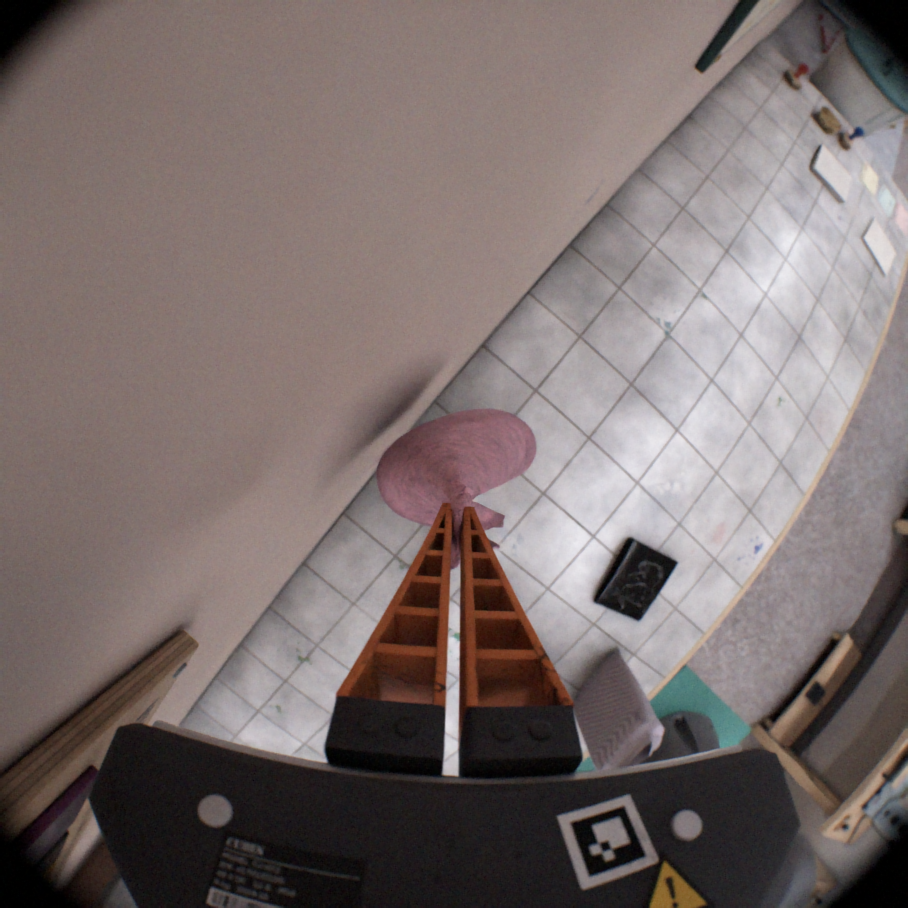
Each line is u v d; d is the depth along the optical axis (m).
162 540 0.085
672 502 0.558
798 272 0.535
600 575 0.564
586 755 0.585
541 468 0.555
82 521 0.050
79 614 0.063
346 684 0.075
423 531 0.560
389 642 0.097
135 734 0.052
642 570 0.543
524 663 0.086
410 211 0.081
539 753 0.063
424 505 0.216
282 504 0.183
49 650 0.056
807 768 1.324
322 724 0.581
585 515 0.559
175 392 0.056
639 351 0.546
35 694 0.056
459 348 0.357
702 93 0.415
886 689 1.245
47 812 0.061
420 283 0.126
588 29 0.064
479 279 0.202
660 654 0.573
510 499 0.558
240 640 0.536
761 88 0.509
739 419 0.551
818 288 0.536
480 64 0.052
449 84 0.052
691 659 1.510
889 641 1.411
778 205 0.528
